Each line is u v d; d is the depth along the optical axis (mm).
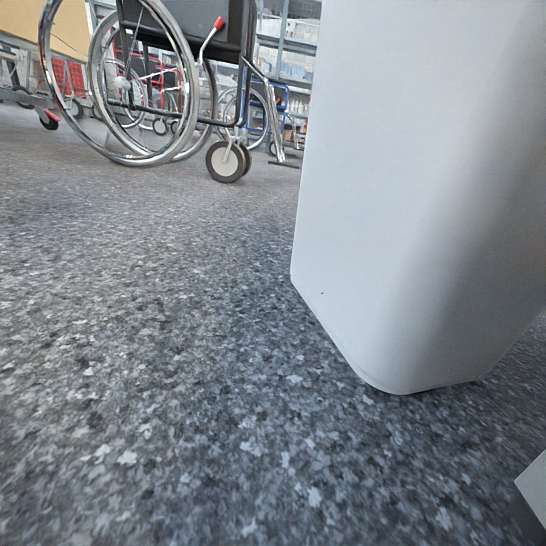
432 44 210
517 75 164
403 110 238
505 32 166
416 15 223
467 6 186
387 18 252
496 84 171
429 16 212
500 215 198
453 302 238
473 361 313
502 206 194
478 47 180
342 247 336
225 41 1014
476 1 181
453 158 197
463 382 344
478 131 182
